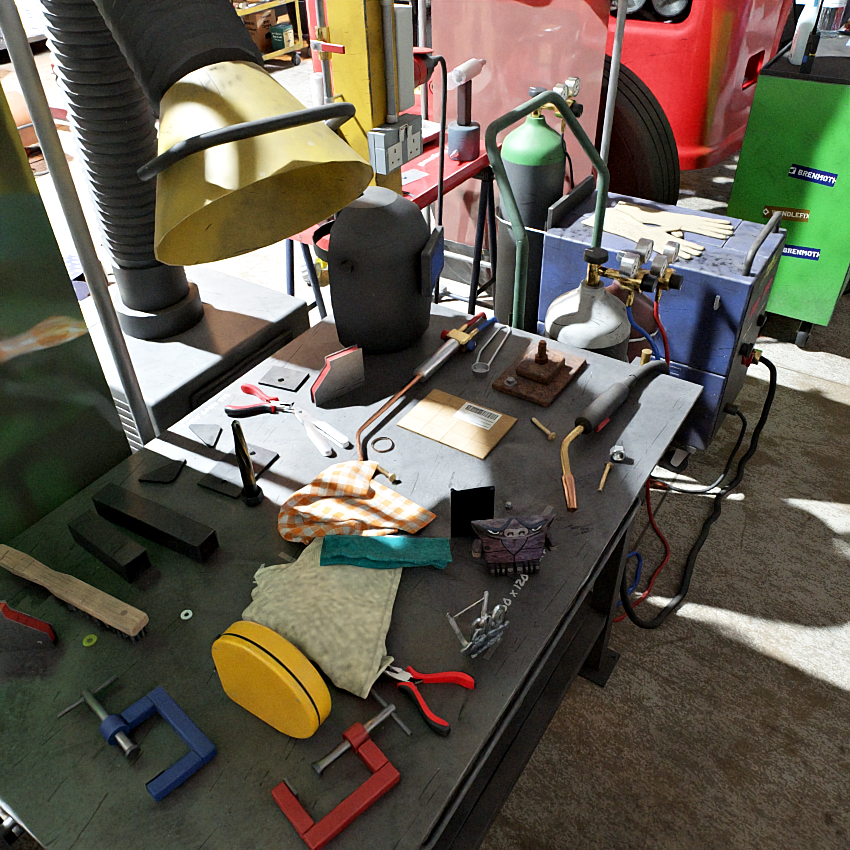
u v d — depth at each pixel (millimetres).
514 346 1570
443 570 1118
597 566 1238
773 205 2762
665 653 1991
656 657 1983
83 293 3428
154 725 940
